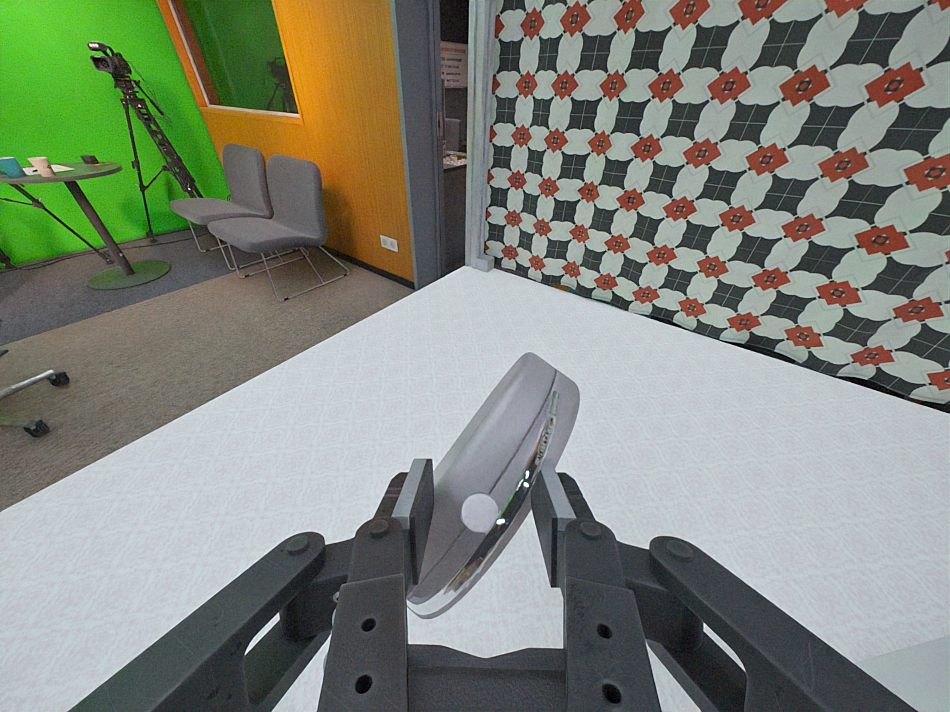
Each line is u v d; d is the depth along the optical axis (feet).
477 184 2.821
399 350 2.274
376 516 0.334
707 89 1.851
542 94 2.368
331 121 7.356
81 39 8.635
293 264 9.447
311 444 1.679
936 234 1.618
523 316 2.620
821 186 1.789
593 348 2.308
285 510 1.421
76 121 9.048
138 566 1.258
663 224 2.268
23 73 8.202
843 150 1.691
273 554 0.267
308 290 8.237
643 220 2.350
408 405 1.886
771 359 2.231
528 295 2.881
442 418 1.815
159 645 0.200
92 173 7.070
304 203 7.854
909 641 1.113
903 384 1.970
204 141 11.160
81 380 5.746
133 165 9.517
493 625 1.126
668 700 0.997
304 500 1.455
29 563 1.266
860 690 0.170
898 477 1.570
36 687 1.013
